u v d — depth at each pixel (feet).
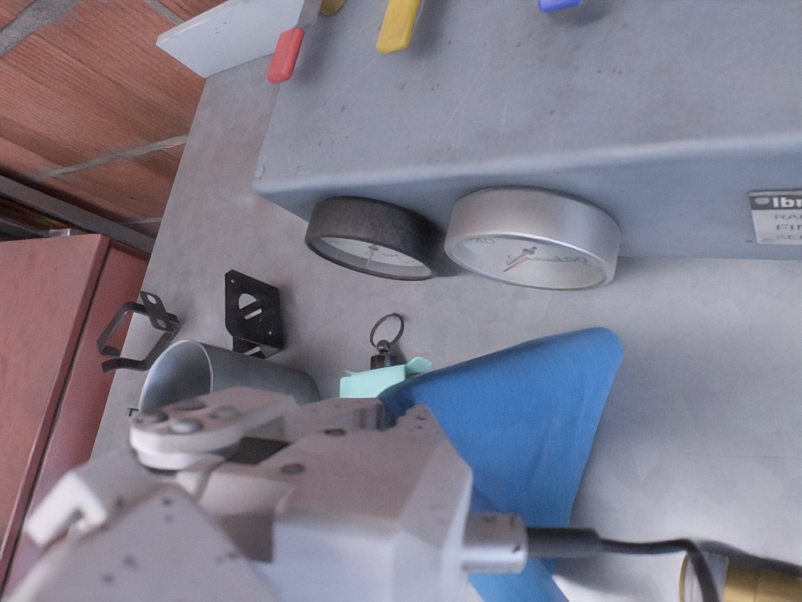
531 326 0.955
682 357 0.801
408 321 1.113
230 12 1.562
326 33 0.965
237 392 0.434
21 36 2.139
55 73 2.385
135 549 0.181
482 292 1.031
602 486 0.816
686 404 0.781
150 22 1.890
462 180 0.722
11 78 2.512
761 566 0.679
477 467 0.685
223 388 0.982
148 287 1.759
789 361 0.723
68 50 2.176
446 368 0.658
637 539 0.769
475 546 0.337
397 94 0.811
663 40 0.587
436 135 0.742
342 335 1.207
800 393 0.706
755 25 0.533
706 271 0.815
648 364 0.826
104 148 3.142
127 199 4.045
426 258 0.884
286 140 0.942
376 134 0.812
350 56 0.904
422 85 0.785
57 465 1.832
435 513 0.289
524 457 0.747
